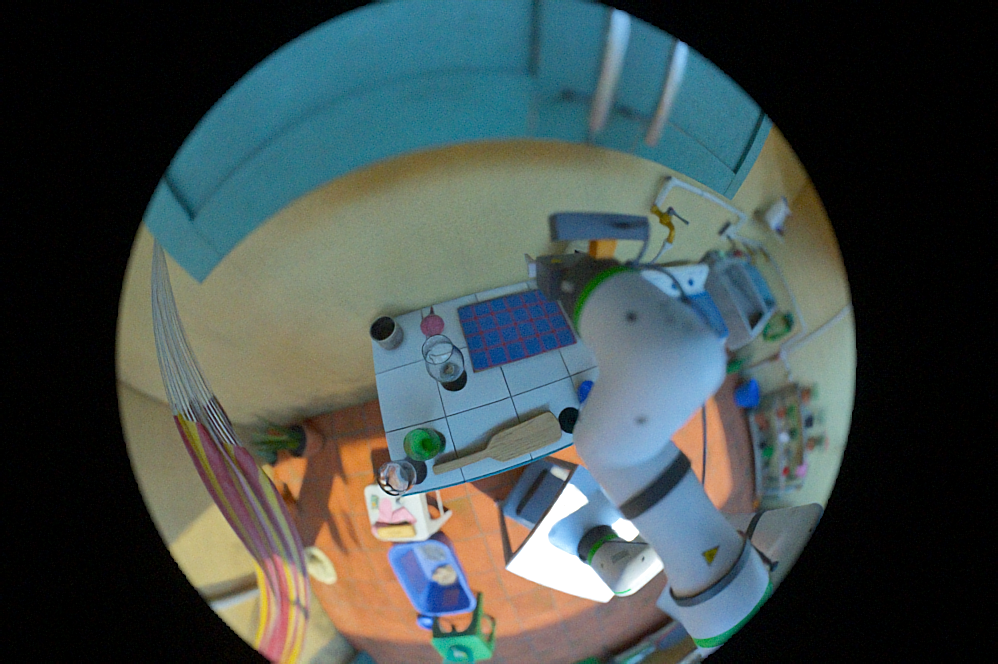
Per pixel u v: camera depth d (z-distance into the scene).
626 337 0.142
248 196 0.062
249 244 0.238
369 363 0.929
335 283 0.465
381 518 0.791
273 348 0.553
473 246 0.528
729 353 1.545
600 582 0.418
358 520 1.119
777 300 0.776
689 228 0.597
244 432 1.015
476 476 0.522
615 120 0.088
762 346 1.098
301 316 0.504
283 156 0.057
